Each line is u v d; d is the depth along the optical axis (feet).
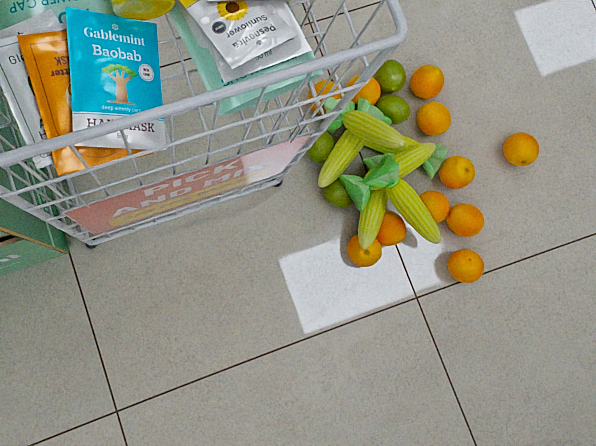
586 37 4.617
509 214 4.316
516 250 4.274
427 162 4.213
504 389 4.096
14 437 3.753
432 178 4.232
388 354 4.061
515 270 4.248
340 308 4.083
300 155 3.326
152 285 3.988
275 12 2.280
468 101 4.438
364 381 4.014
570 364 4.170
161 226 4.061
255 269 4.072
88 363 3.866
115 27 2.219
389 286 4.142
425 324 4.120
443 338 4.116
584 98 4.529
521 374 4.125
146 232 4.044
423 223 3.919
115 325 3.922
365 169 4.272
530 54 4.550
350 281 4.121
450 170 4.132
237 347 3.972
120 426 3.820
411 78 4.309
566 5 4.649
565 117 4.488
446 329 4.128
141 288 3.978
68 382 3.835
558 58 4.566
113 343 3.901
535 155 4.205
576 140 4.464
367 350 4.052
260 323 4.013
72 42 2.125
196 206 3.999
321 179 3.993
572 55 4.581
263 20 2.249
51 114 2.091
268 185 4.070
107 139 2.122
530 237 4.301
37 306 3.896
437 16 4.533
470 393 4.069
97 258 3.984
